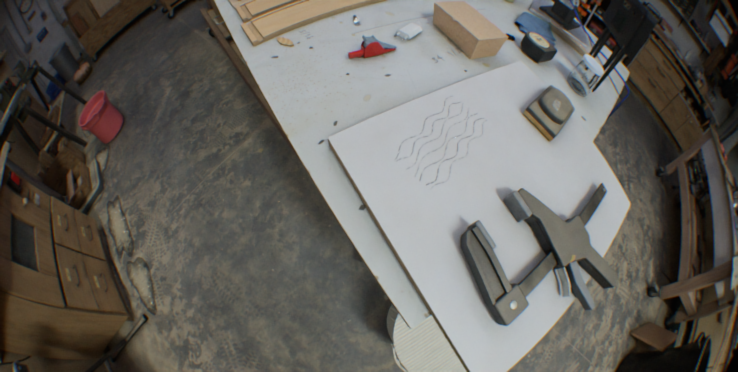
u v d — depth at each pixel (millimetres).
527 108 344
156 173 1155
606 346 725
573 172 314
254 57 437
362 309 915
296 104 381
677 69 852
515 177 309
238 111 1315
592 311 832
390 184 305
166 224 1036
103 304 621
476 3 557
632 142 1303
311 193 1113
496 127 344
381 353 840
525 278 240
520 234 277
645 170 1191
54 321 319
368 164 316
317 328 880
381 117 346
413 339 584
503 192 300
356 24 474
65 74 1715
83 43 1519
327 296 935
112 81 1597
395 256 288
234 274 958
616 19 299
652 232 972
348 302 926
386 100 384
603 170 317
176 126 1289
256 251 1003
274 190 1118
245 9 524
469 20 411
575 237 246
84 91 1624
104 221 1020
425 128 339
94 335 557
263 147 1213
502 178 309
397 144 328
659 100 1312
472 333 231
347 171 314
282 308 909
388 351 843
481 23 410
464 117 349
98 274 709
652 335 549
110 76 1646
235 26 497
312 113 373
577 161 323
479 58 440
